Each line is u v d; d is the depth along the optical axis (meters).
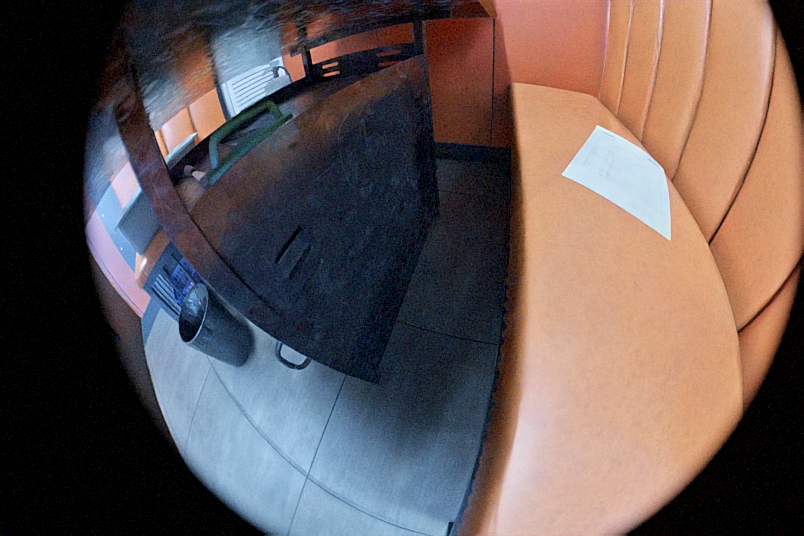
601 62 0.709
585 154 0.354
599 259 0.194
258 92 0.943
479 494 0.057
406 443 0.297
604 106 0.646
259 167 0.156
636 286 0.157
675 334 0.097
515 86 0.784
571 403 0.098
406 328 0.557
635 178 0.292
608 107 0.647
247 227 0.144
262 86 0.962
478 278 0.677
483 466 0.081
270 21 0.139
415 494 0.176
